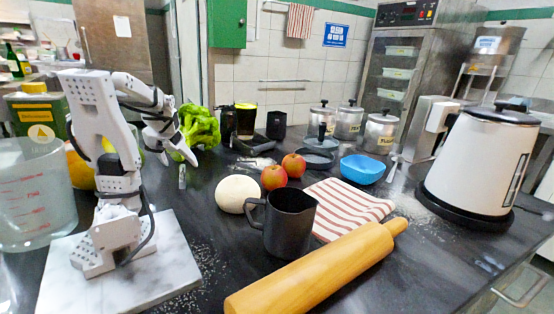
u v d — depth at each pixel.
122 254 0.350
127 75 0.317
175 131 0.482
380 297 0.332
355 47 2.399
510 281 0.565
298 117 2.393
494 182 0.455
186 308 0.300
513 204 0.503
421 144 0.763
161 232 0.395
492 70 1.820
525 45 1.896
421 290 0.346
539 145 1.904
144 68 3.151
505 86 2.030
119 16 2.836
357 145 0.887
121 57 2.992
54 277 0.310
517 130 0.426
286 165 0.604
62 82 0.284
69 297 0.288
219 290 0.325
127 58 3.025
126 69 3.063
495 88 2.088
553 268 1.556
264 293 0.266
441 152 0.534
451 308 0.324
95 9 2.715
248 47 1.898
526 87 1.923
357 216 0.477
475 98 2.189
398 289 0.345
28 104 0.497
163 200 0.501
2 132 2.801
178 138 0.511
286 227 0.347
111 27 2.839
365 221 0.458
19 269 0.334
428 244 0.434
